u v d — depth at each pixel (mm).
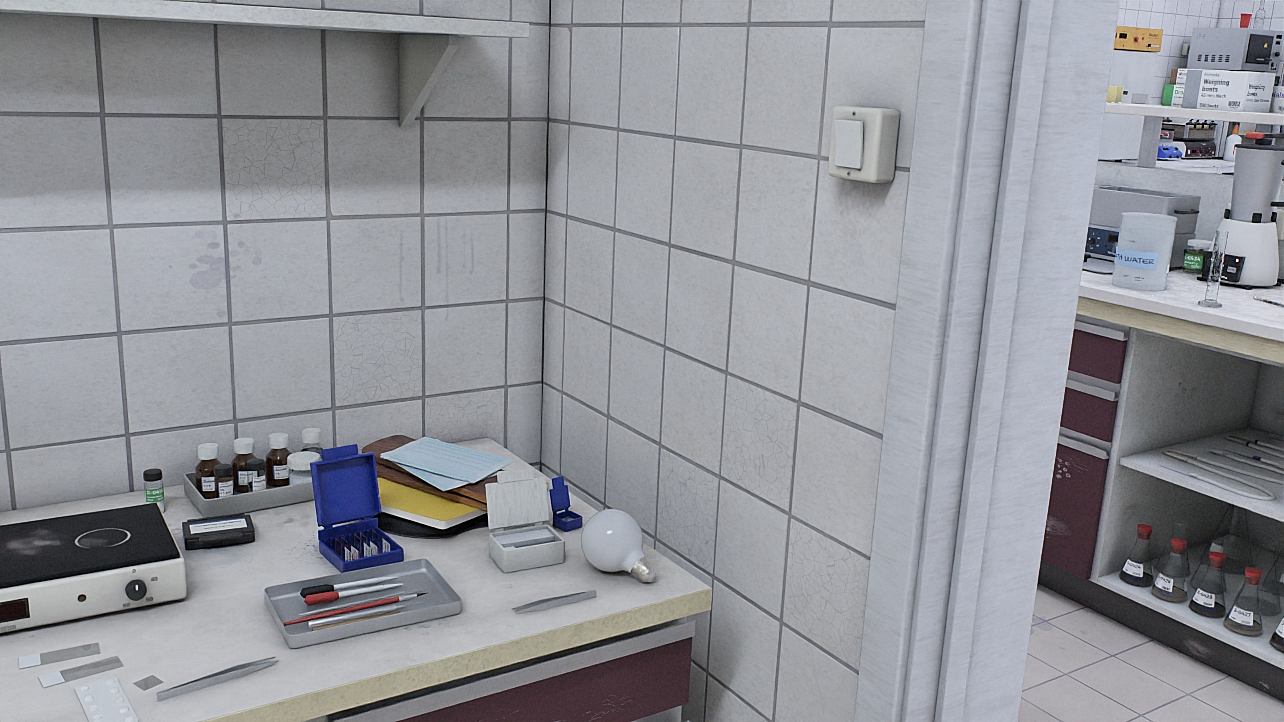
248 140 1619
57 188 1502
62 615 1257
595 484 1861
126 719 1087
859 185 1276
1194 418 3144
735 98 1448
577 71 1773
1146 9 8118
